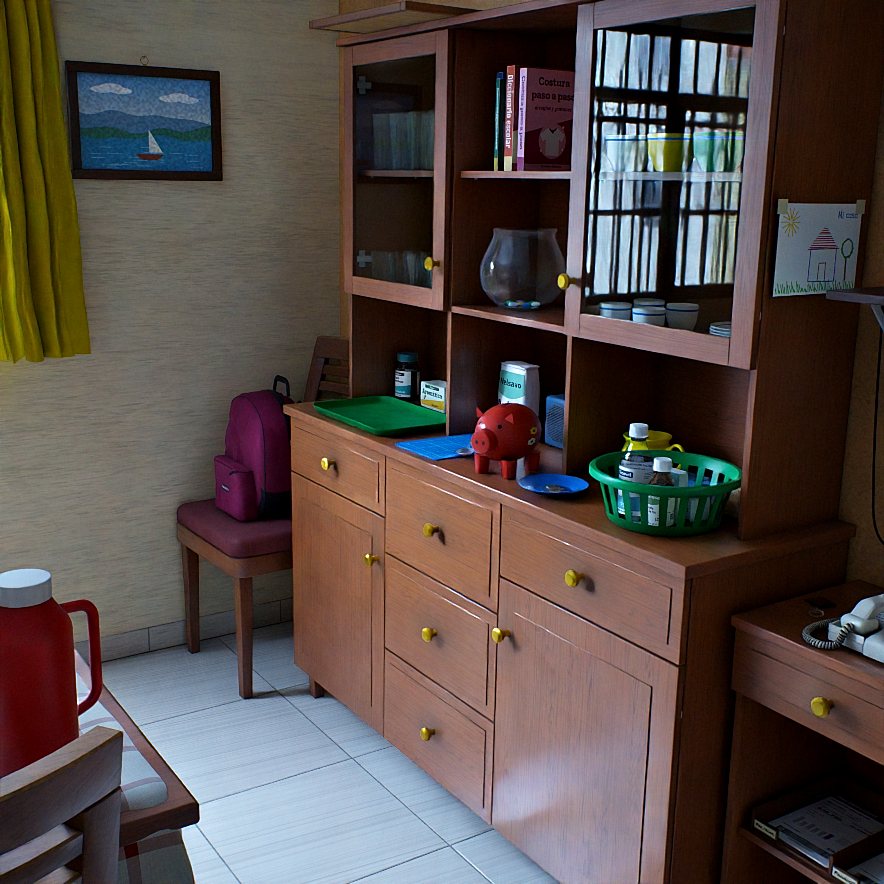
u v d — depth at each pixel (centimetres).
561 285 217.5
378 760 285.1
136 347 326.4
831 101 181.9
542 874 239.4
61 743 128.3
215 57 322.0
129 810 127.0
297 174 343.7
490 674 232.7
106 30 303.9
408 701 263.1
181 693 320.0
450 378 263.4
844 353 197.1
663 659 188.1
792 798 198.9
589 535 198.1
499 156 248.5
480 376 268.2
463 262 258.8
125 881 124.7
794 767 201.7
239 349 344.6
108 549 334.1
